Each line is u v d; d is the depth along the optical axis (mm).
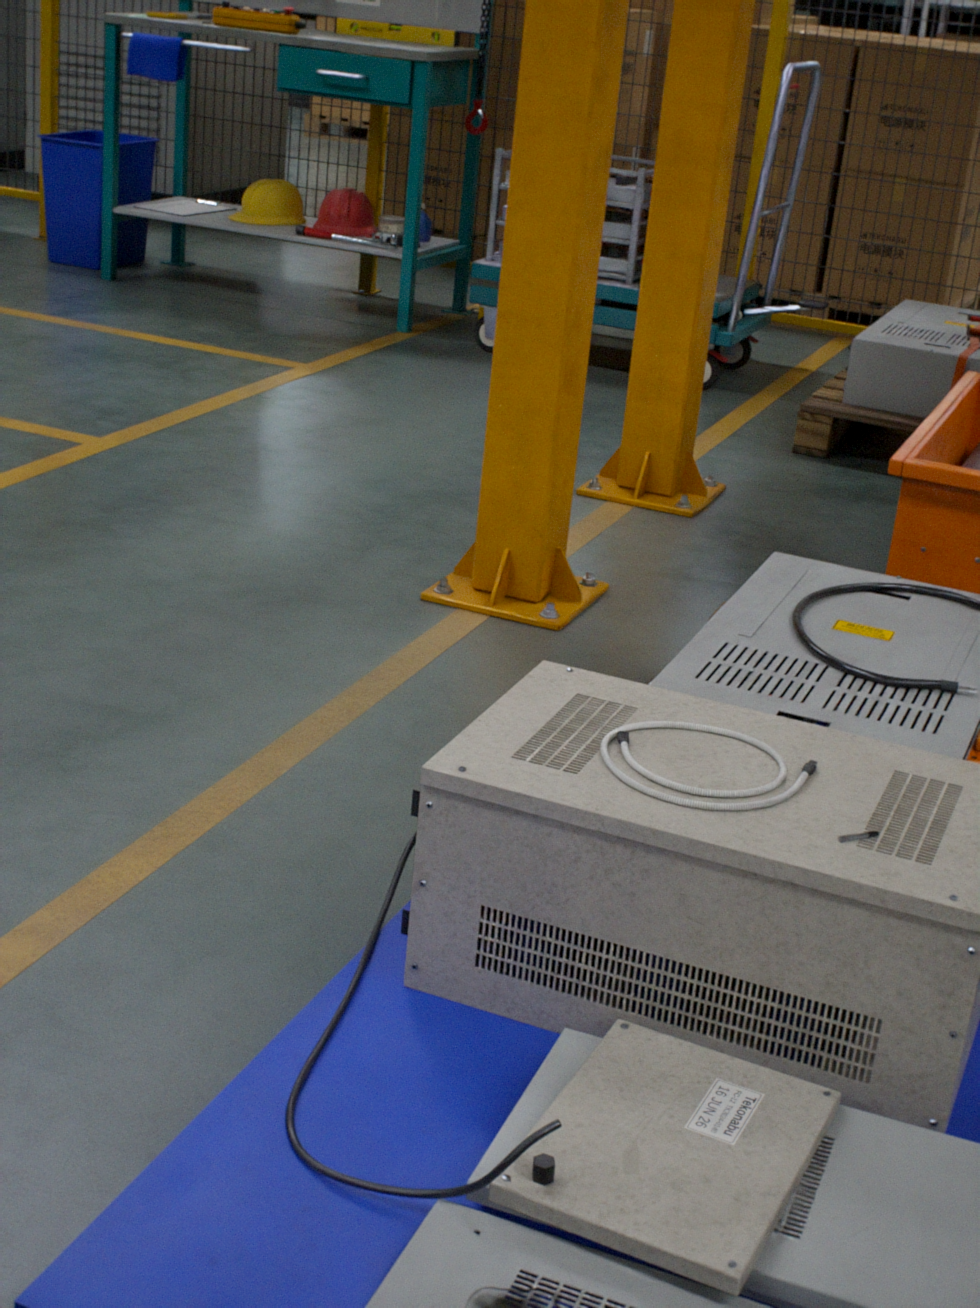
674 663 2554
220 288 6472
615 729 2045
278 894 2493
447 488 4393
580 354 3528
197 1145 1730
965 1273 1588
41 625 3330
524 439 3529
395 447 4697
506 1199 1625
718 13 4035
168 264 6810
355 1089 1838
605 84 3318
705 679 2510
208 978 2280
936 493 3248
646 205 5608
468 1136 1783
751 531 4294
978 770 2050
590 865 1885
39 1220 1832
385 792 2818
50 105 6893
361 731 3023
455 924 1973
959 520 3247
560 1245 1611
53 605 3429
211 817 2685
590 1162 1662
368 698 3153
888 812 1925
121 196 6572
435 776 1921
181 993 2243
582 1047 1862
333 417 4925
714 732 2076
